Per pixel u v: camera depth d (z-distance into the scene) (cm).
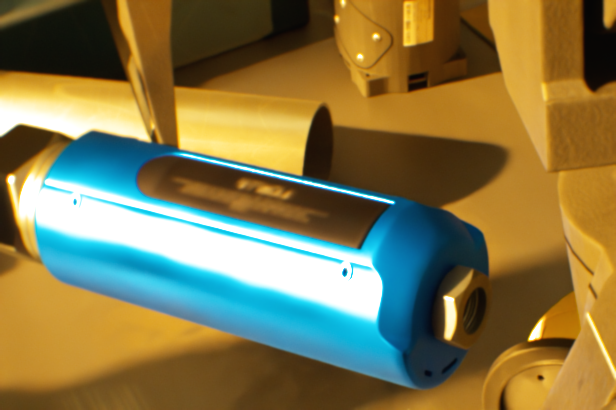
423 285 33.5
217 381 59.3
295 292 34.4
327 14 77.1
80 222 37.5
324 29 76.1
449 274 34.3
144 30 39.2
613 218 19.7
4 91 65.0
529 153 68.5
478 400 58.1
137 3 39.0
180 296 36.5
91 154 37.9
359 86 72.1
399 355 33.6
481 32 74.9
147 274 36.7
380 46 70.2
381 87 71.7
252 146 62.4
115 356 60.5
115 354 60.6
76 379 59.7
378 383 58.9
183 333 61.2
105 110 63.8
